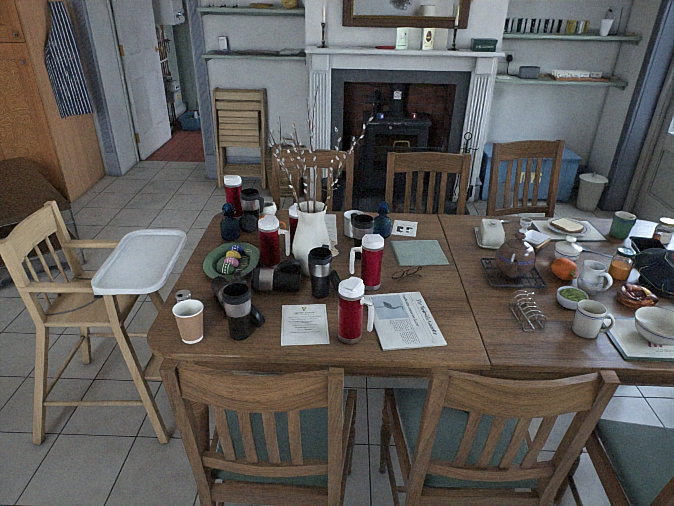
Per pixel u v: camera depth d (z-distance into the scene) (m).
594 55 4.189
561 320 1.644
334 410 1.164
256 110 4.385
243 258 1.928
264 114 4.388
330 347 1.505
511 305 1.682
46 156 4.046
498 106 4.419
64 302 1.993
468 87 3.952
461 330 1.588
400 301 1.713
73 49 3.945
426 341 1.528
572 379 1.111
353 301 1.434
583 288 1.773
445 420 1.635
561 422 2.245
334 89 3.989
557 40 4.140
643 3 3.834
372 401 2.336
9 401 2.298
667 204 3.788
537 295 1.771
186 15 6.464
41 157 4.060
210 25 4.158
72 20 4.170
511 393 1.098
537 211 2.875
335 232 2.173
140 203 4.274
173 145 5.707
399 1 3.659
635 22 3.935
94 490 1.913
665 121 3.819
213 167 4.747
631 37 3.841
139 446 2.093
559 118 4.456
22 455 2.045
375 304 1.695
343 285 1.439
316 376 1.105
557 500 1.885
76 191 4.323
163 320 1.608
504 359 1.471
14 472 1.975
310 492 1.440
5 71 3.731
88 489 1.916
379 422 2.227
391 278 1.854
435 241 2.105
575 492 1.740
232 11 3.830
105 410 2.261
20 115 3.893
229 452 1.309
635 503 1.405
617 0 3.982
